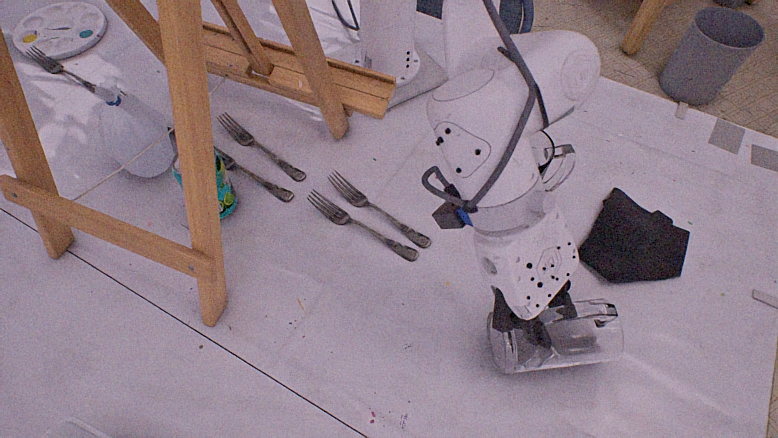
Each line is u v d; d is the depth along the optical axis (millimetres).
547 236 470
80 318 652
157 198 758
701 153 821
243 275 689
